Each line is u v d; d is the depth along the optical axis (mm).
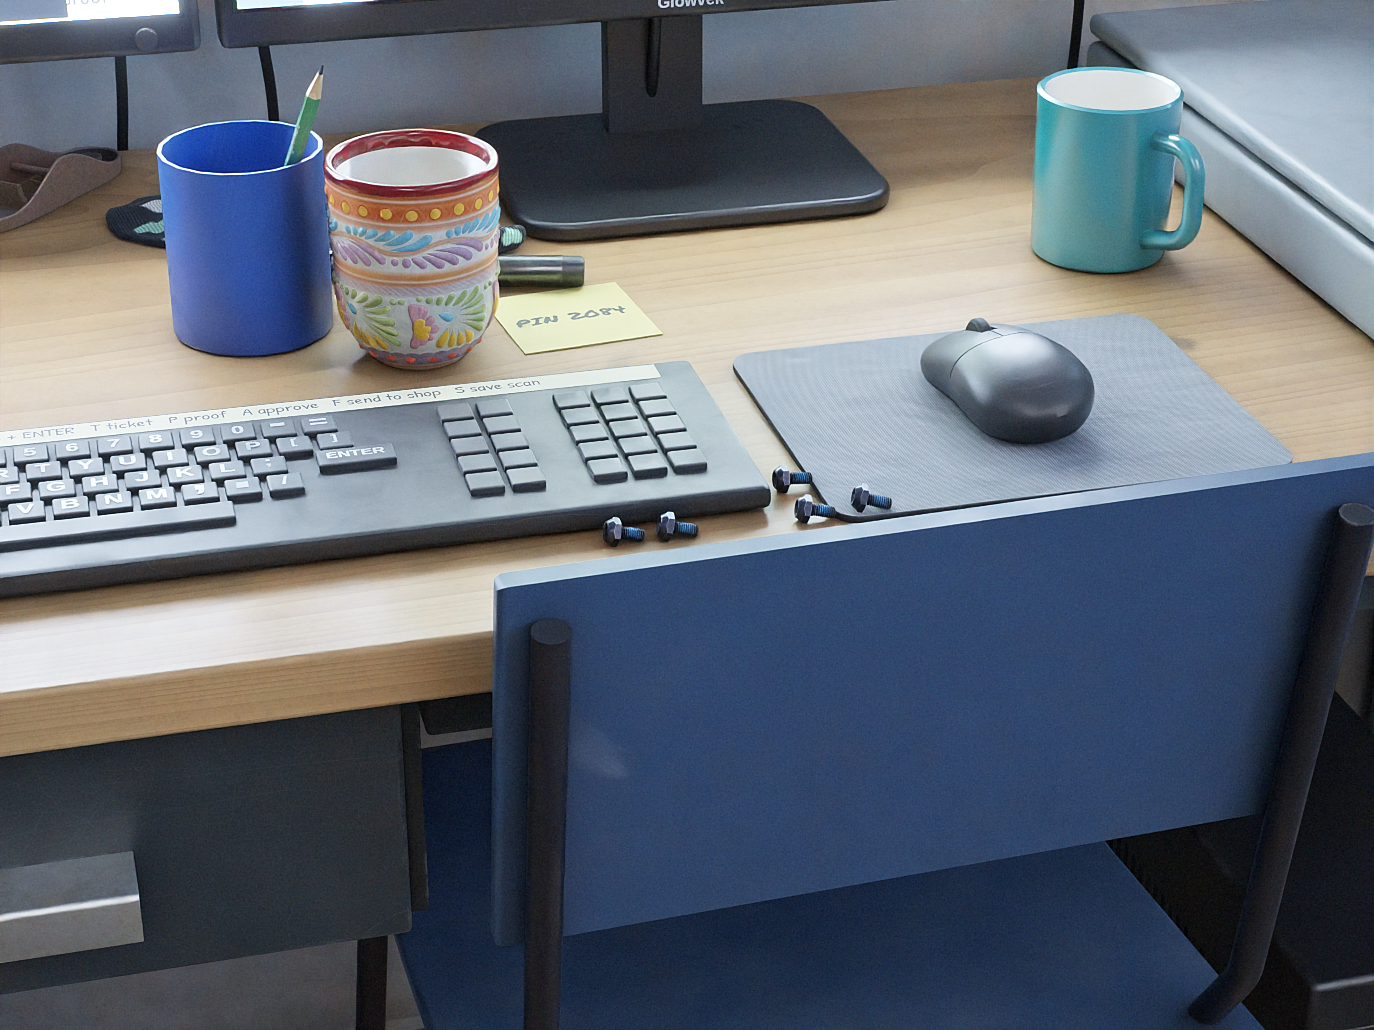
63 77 1647
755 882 1176
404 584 1136
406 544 1155
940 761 1164
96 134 1668
